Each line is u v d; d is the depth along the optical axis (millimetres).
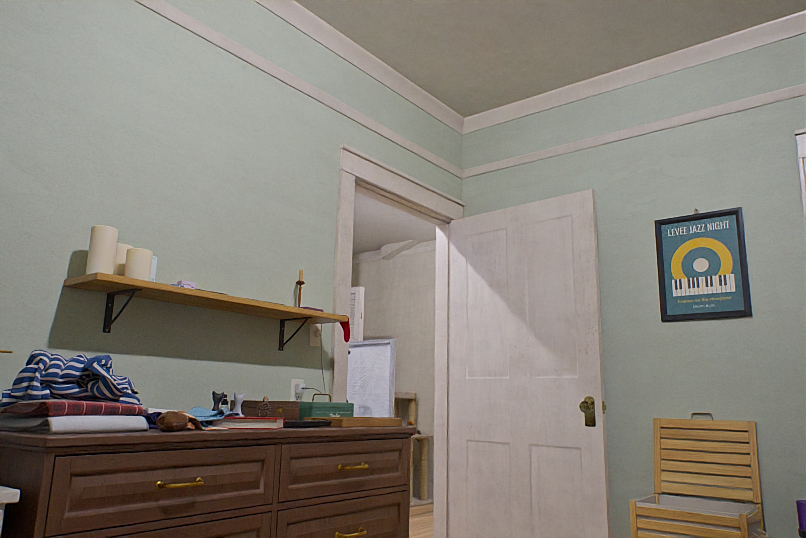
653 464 2881
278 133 2682
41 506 1357
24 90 1884
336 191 2935
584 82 3385
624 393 3017
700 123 3022
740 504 2562
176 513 1599
